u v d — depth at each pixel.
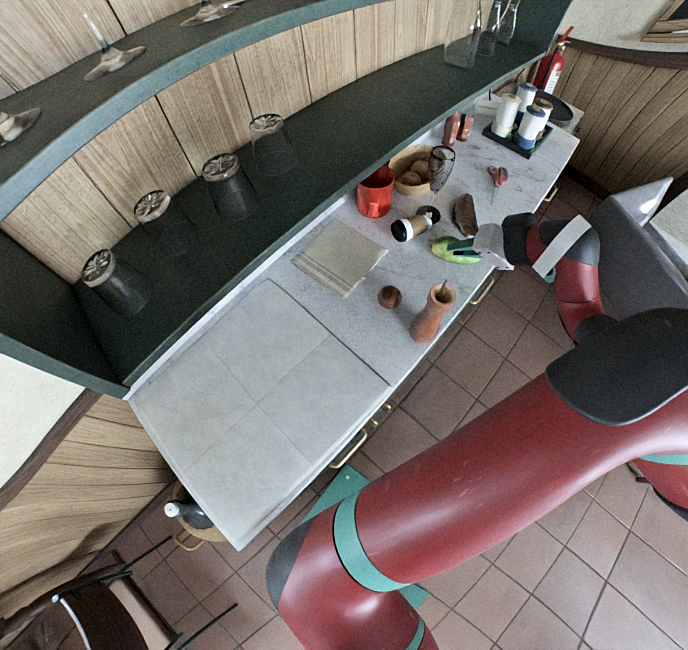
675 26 1.149
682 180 1.453
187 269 0.457
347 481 1.421
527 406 0.194
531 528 1.230
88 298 0.456
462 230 0.849
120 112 0.191
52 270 0.425
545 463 0.162
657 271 1.022
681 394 0.123
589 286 0.452
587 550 1.125
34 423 0.554
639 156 1.562
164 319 0.424
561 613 1.027
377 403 0.683
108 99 0.177
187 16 0.277
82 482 0.823
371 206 0.805
